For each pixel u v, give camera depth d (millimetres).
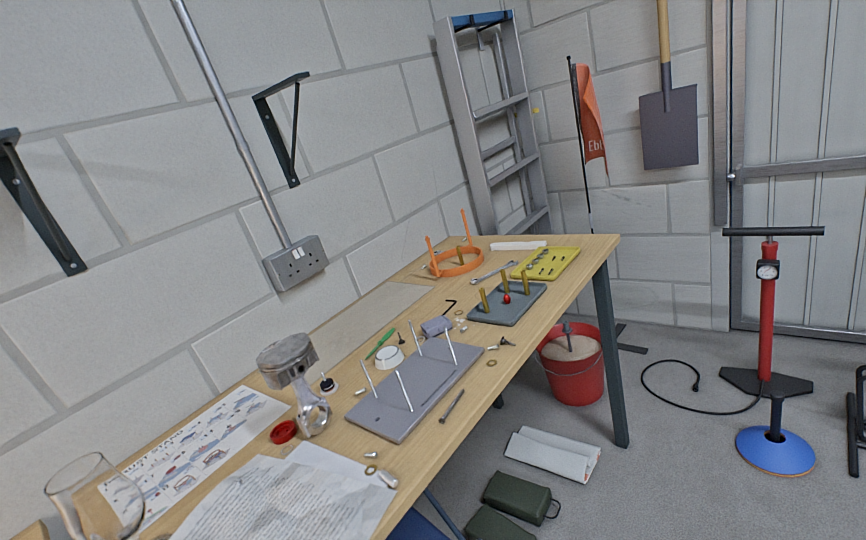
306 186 1085
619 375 1295
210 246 920
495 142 1708
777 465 1188
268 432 772
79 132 745
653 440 1401
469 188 1599
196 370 915
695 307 1798
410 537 959
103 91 766
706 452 1310
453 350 821
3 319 689
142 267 829
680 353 1730
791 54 1284
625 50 1510
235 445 764
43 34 703
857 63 1210
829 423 1282
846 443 1213
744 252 1619
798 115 1340
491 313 926
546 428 1575
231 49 926
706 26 1344
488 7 1615
